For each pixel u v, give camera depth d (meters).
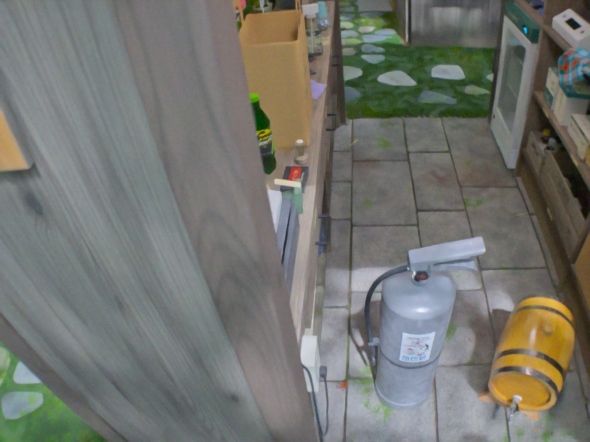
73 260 0.488
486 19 3.527
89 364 0.683
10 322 0.627
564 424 1.364
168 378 0.675
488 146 2.604
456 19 3.576
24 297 0.564
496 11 3.459
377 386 1.547
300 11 1.185
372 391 1.589
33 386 1.692
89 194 0.411
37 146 0.375
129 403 0.783
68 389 0.777
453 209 2.243
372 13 4.544
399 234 2.154
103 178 0.395
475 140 2.660
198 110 0.332
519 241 2.031
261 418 0.749
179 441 0.912
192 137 0.349
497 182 2.356
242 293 0.484
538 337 1.289
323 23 1.967
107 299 0.535
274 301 0.497
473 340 1.688
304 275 0.942
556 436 1.338
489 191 2.310
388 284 1.190
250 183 0.396
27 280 0.532
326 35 1.924
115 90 0.330
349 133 2.834
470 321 1.754
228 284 0.475
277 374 0.609
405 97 3.112
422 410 1.507
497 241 2.049
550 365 1.227
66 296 0.545
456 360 1.635
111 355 0.646
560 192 1.808
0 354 1.821
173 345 0.595
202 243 0.434
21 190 0.417
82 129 0.358
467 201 2.271
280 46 1.074
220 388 0.676
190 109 0.331
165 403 0.755
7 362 1.785
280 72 1.124
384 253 2.077
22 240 0.474
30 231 0.461
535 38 1.863
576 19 1.581
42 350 0.679
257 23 1.293
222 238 0.427
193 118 0.337
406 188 2.394
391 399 1.486
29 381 1.710
